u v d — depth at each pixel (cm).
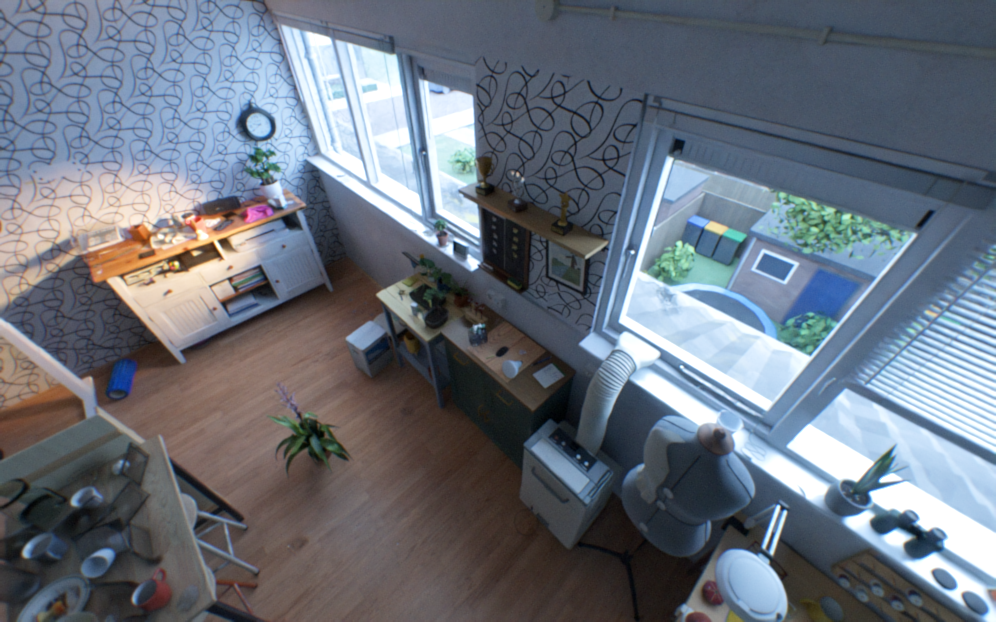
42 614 128.3
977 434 101.1
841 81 87.7
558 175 160.5
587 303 185.1
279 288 353.5
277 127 329.2
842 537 141.8
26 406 296.2
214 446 272.1
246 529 232.7
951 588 116.3
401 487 251.2
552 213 173.2
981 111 75.6
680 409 162.5
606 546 226.2
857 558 139.8
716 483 121.0
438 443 273.3
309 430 246.2
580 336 197.9
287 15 269.0
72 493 160.5
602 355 184.0
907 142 84.7
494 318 243.6
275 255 336.4
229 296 328.8
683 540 145.0
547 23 132.4
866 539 126.9
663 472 131.5
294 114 333.3
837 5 82.7
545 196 171.6
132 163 277.5
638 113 124.2
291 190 362.0
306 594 209.9
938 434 106.5
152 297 287.4
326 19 234.5
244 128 309.1
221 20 273.4
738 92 102.6
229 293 328.8
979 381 95.4
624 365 165.2
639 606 205.7
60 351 301.1
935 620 128.5
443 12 164.1
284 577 215.5
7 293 265.7
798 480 140.8
